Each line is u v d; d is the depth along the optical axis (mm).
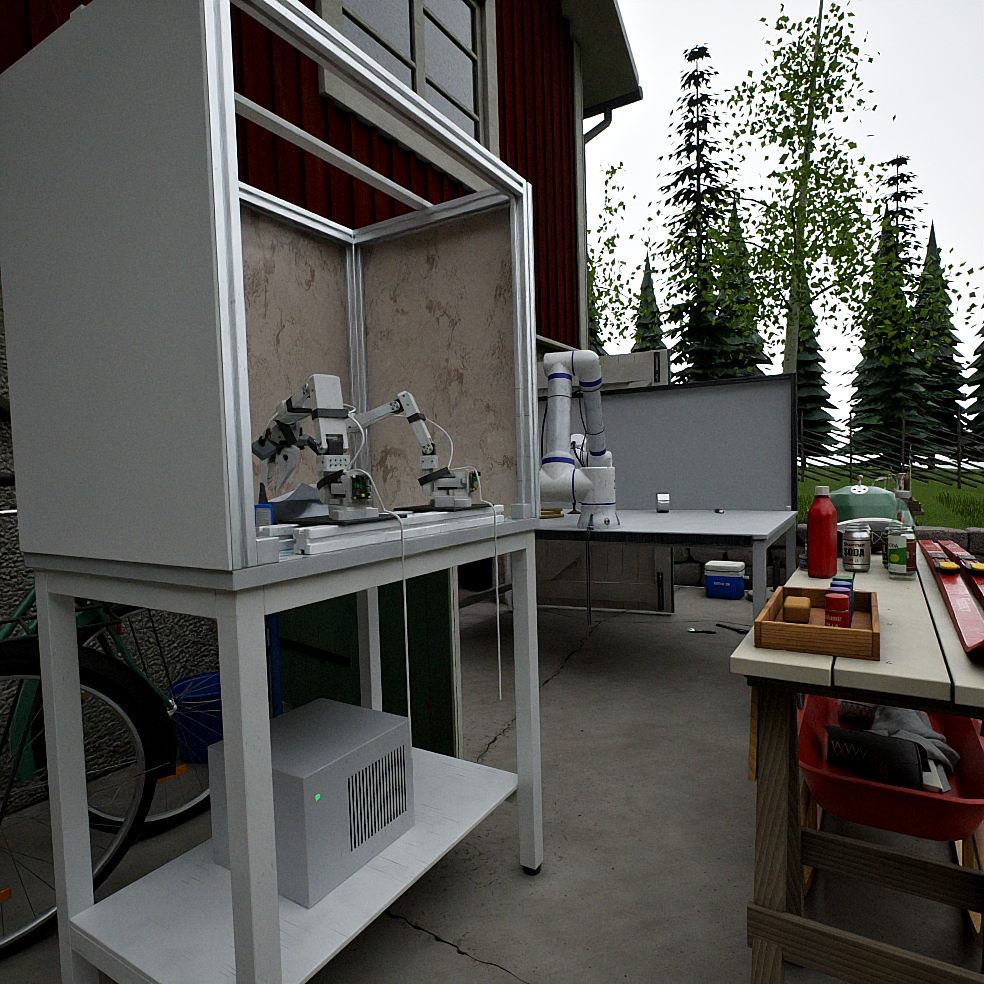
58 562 1082
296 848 1177
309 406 1206
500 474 1648
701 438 3839
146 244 883
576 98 5515
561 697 2847
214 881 1258
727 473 3774
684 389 3874
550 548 4628
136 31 866
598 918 1449
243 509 855
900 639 1078
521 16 4761
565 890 1548
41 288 1045
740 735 2395
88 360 981
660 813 1877
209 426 833
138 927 1135
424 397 1762
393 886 1226
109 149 917
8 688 1991
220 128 829
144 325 897
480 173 1405
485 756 2285
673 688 2918
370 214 3358
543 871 1623
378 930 1432
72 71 957
